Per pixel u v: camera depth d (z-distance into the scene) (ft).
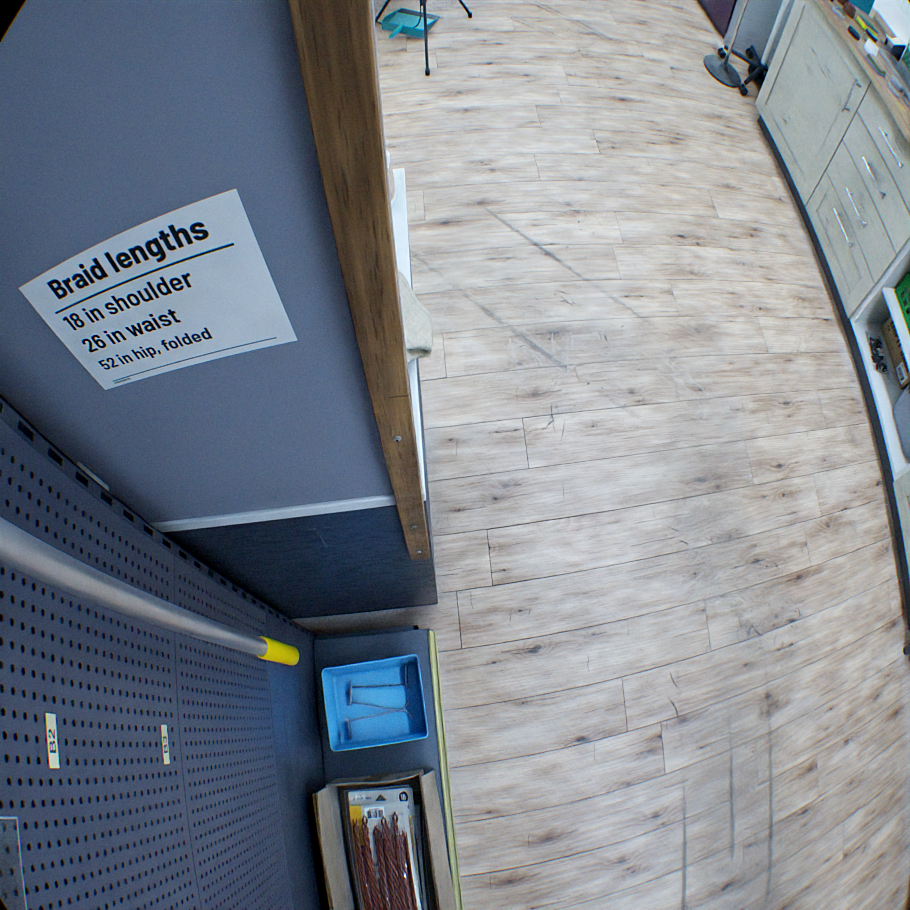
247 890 2.131
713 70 7.687
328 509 2.447
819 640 4.994
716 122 7.264
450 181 6.514
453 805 4.539
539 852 4.419
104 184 0.785
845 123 4.975
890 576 5.205
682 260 6.319
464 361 5.778
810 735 4.687
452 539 5.243
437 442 5.514
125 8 0.513
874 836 4.229
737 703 4.820
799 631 5.028
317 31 0.625
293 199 0.979
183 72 0.664
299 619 4.972
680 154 6.925
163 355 1.296
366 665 4.228
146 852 1.356
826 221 5.992
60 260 0.890
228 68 0.691
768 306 6.213
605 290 6.111
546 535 5.283
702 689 4.869
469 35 7.554
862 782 4.468
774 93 6.472
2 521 0.673
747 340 6.031
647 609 5.095
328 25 0.620
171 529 2.405
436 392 5.667
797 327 6.156
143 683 1.623
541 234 6.307
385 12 7.772
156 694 1.708
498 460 5.480
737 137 7.204
